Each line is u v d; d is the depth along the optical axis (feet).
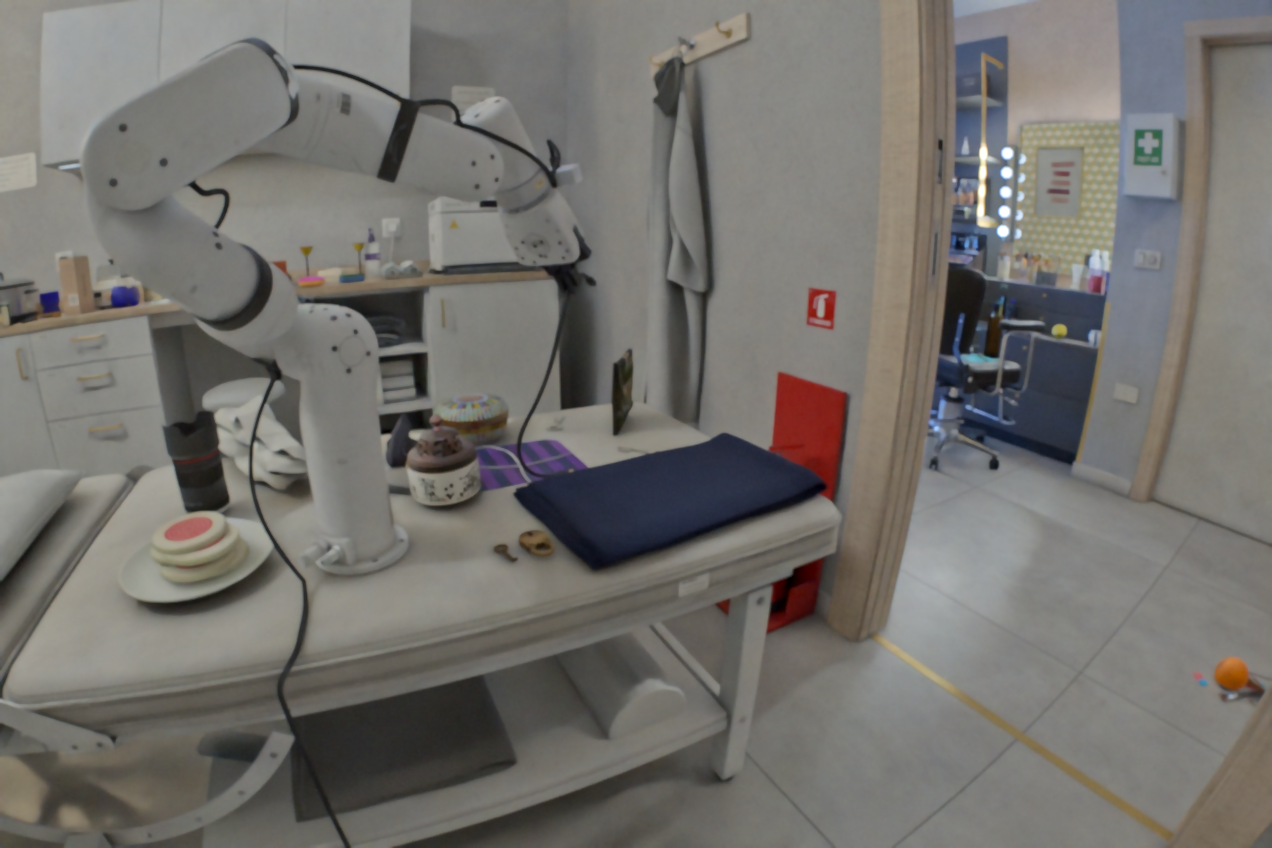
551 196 2.395
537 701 3.190
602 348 8.671
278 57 1.262
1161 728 3.055
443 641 1.900
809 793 3.164
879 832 2.811
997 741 3.343
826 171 4.296
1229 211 5.216
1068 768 2.965
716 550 2.430
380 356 7.818
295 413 8.009
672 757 3.527
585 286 8.949
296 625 1.785
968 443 8.568
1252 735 1.815
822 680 4.192
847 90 3.925
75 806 2.415
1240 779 1.772
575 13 7.983
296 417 8.030
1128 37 5.678
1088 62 7.617
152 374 5.756
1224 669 3.249
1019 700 3.688
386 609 1.924
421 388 8.395
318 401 1.916
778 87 4.577
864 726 3.678
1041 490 7.409
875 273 3.995
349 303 8.017
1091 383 7.701
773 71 4.588
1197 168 5.326
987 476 7.996
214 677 1.554
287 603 1.884
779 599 5.006
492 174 1.956
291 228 7.367
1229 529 5.686
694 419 6.536
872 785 3.164
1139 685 3.539
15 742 1.345
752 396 5.615
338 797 2.331
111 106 4.999
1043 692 3.718
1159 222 6.030
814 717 3.815
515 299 7.702
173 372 6.443
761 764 3.431
